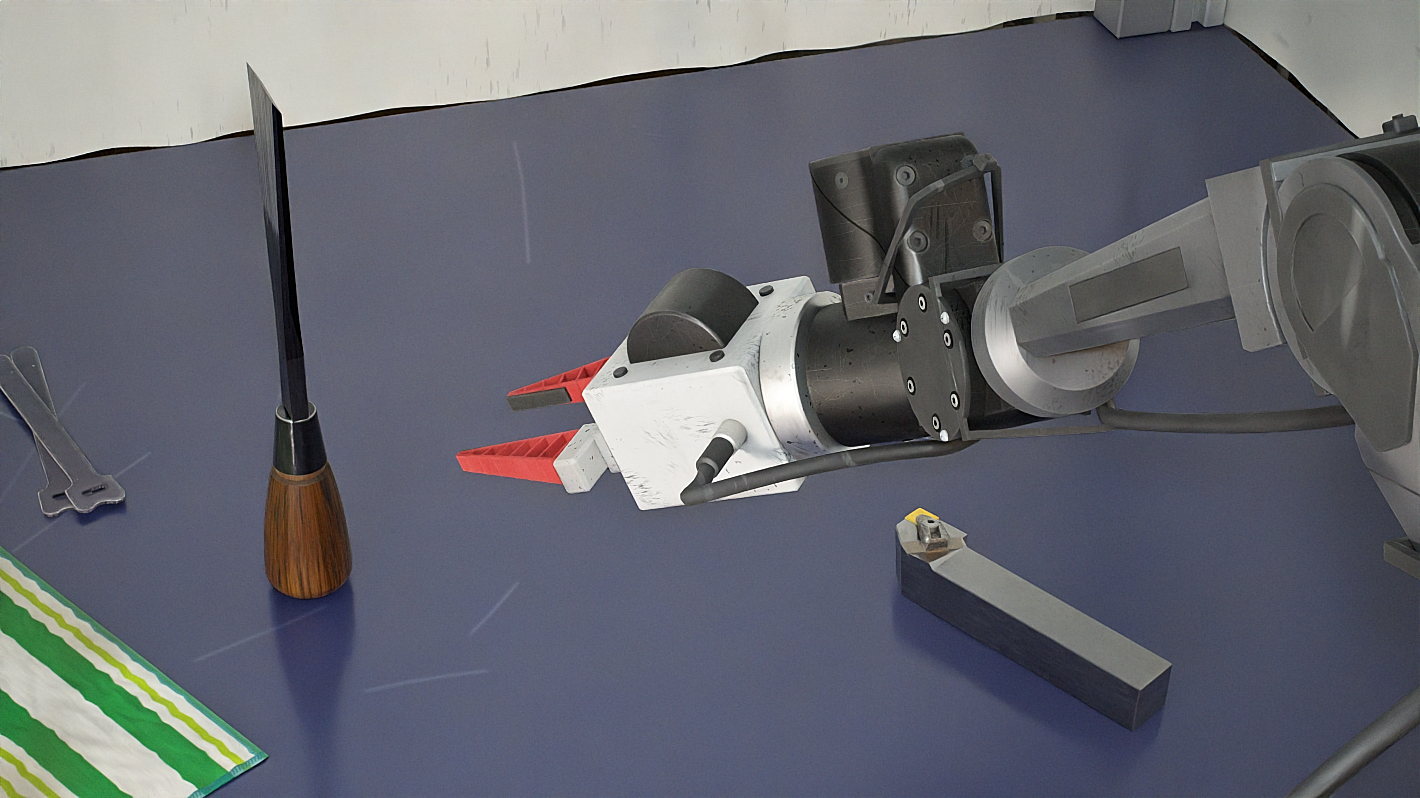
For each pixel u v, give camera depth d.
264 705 1.070
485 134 1.496
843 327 0.914
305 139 1.485
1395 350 0.556
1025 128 1.521
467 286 1.354
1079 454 1.240
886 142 1.502
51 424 1.227
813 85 1.561
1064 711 1.081
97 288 1.342
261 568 1.147
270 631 1.110
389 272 1.363
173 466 1.210
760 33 1.581
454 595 1.135
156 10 1.422
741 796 1.032
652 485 0.968
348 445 1.229
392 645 1.105
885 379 0.900
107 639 1.101
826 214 0.908
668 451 0.954
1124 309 0.719
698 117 1.521
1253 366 1.310
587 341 1.312
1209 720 1.079
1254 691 1.096
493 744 1.054
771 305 0.953
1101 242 1.411
